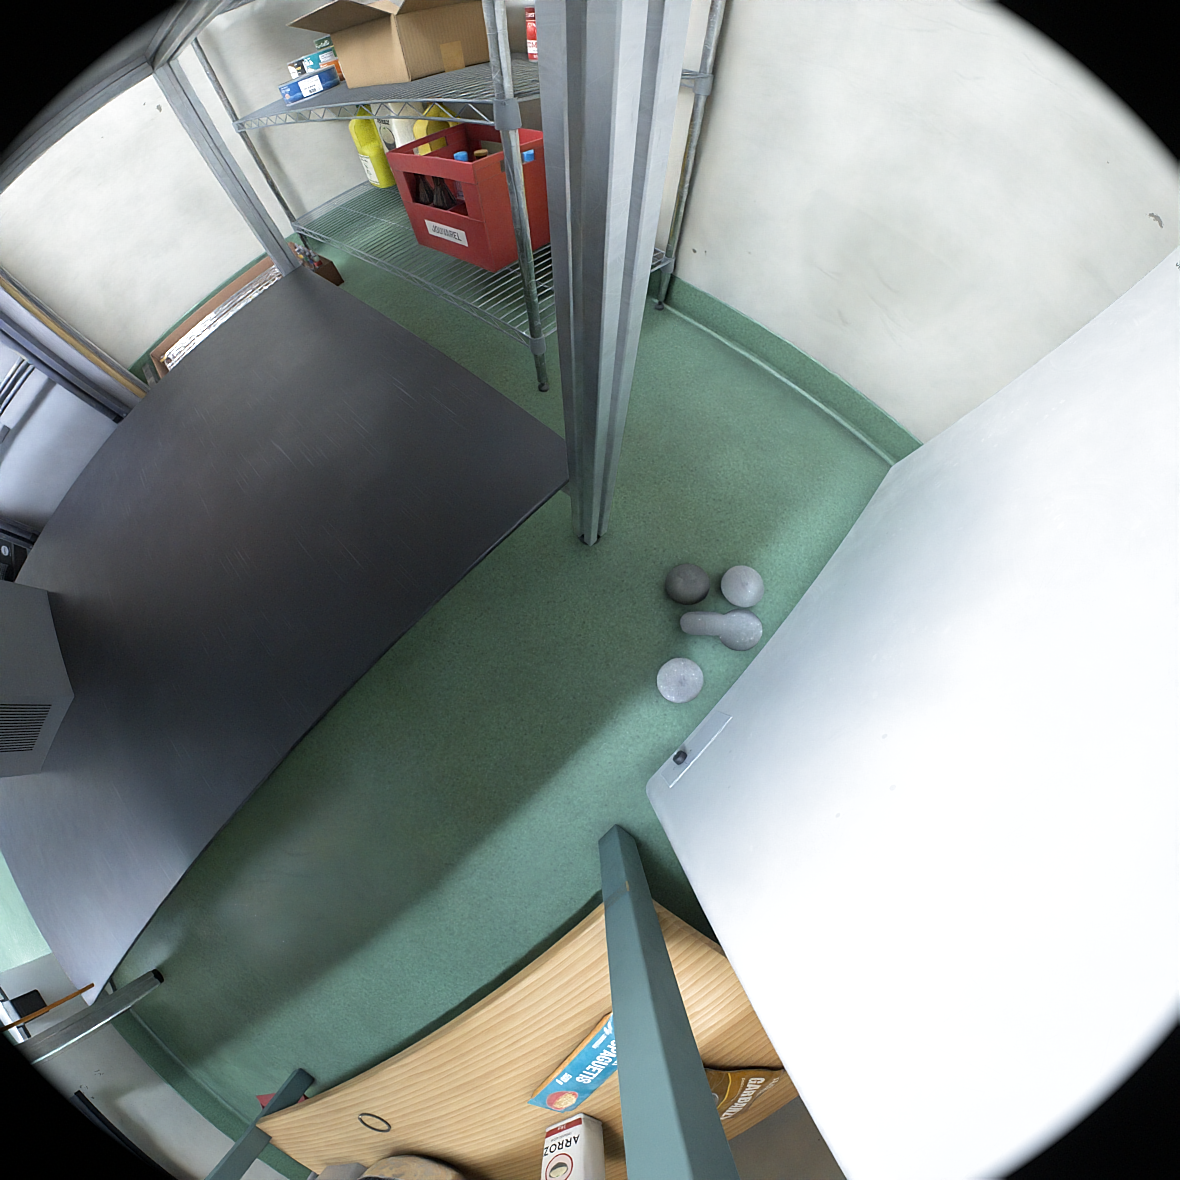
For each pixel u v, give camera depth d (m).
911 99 0.205
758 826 0.294
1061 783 0.109
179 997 0.452
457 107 0.604
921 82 0.172
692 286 0.789
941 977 0.090
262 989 0.497
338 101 0.332
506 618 0.701
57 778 0.380
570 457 0.442
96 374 0.568
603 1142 0.281
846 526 0.748
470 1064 0.329
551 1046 0.342
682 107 0.414
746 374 0.840
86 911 0.316
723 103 0.373
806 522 0.749
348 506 0.498
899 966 0.111
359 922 0.560
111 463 0.534
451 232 0.662
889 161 0.314
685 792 0.458
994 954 0.080
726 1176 0.071
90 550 0.487
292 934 0.543
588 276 0.194
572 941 0.387
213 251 0.752
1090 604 0.147
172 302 0.768
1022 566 0.225
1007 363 0.431
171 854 0.372
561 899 0.584
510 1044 0.342
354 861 0.591
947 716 0.210
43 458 0.547
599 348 0.245
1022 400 0.352
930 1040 0.069
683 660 0.646
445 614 0.702
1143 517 0.125
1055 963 0.055
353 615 0.462
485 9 0.137
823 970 0.140
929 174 0.290
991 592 0.244
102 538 0.492
